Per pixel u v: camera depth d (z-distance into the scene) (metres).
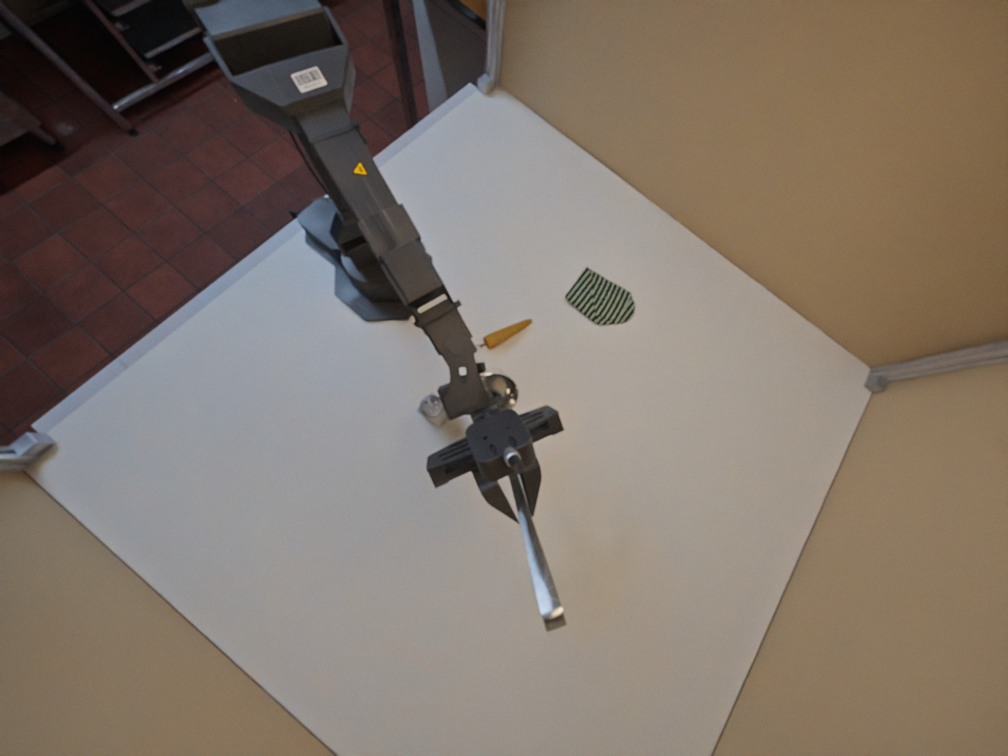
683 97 0.626
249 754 0.429
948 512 0.526
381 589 0.560
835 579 0.591
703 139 0.658
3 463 0.508
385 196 0.293
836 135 0.536
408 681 0.536
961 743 0.381
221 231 1.452
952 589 0.467
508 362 0.683
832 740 0.464
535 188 0.793
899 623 0.487
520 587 0.589
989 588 0.440
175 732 0.397
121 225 1.402
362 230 0.286
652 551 0.633
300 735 0.491
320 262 0.680
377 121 1.692
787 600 0.633
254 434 0.590
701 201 0.752
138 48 1.426
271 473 0.579
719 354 0.753
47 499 0.522
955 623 0.444
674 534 0.646
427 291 0.275
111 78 1.553
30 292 1.296
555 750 0.540
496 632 0.568
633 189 0.831
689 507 0.662
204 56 1.531
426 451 0.621
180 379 0.595
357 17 1.834
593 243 0.778
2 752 0.303
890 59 0.449
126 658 0.424
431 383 0.652
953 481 0.547
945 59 0.423
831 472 0.721
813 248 0.681
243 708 0.469
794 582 0.644
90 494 0.538
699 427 0.705
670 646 0.599
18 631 0.376
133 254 1.380
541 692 0.556
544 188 0.796
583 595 0.599
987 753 0.363
